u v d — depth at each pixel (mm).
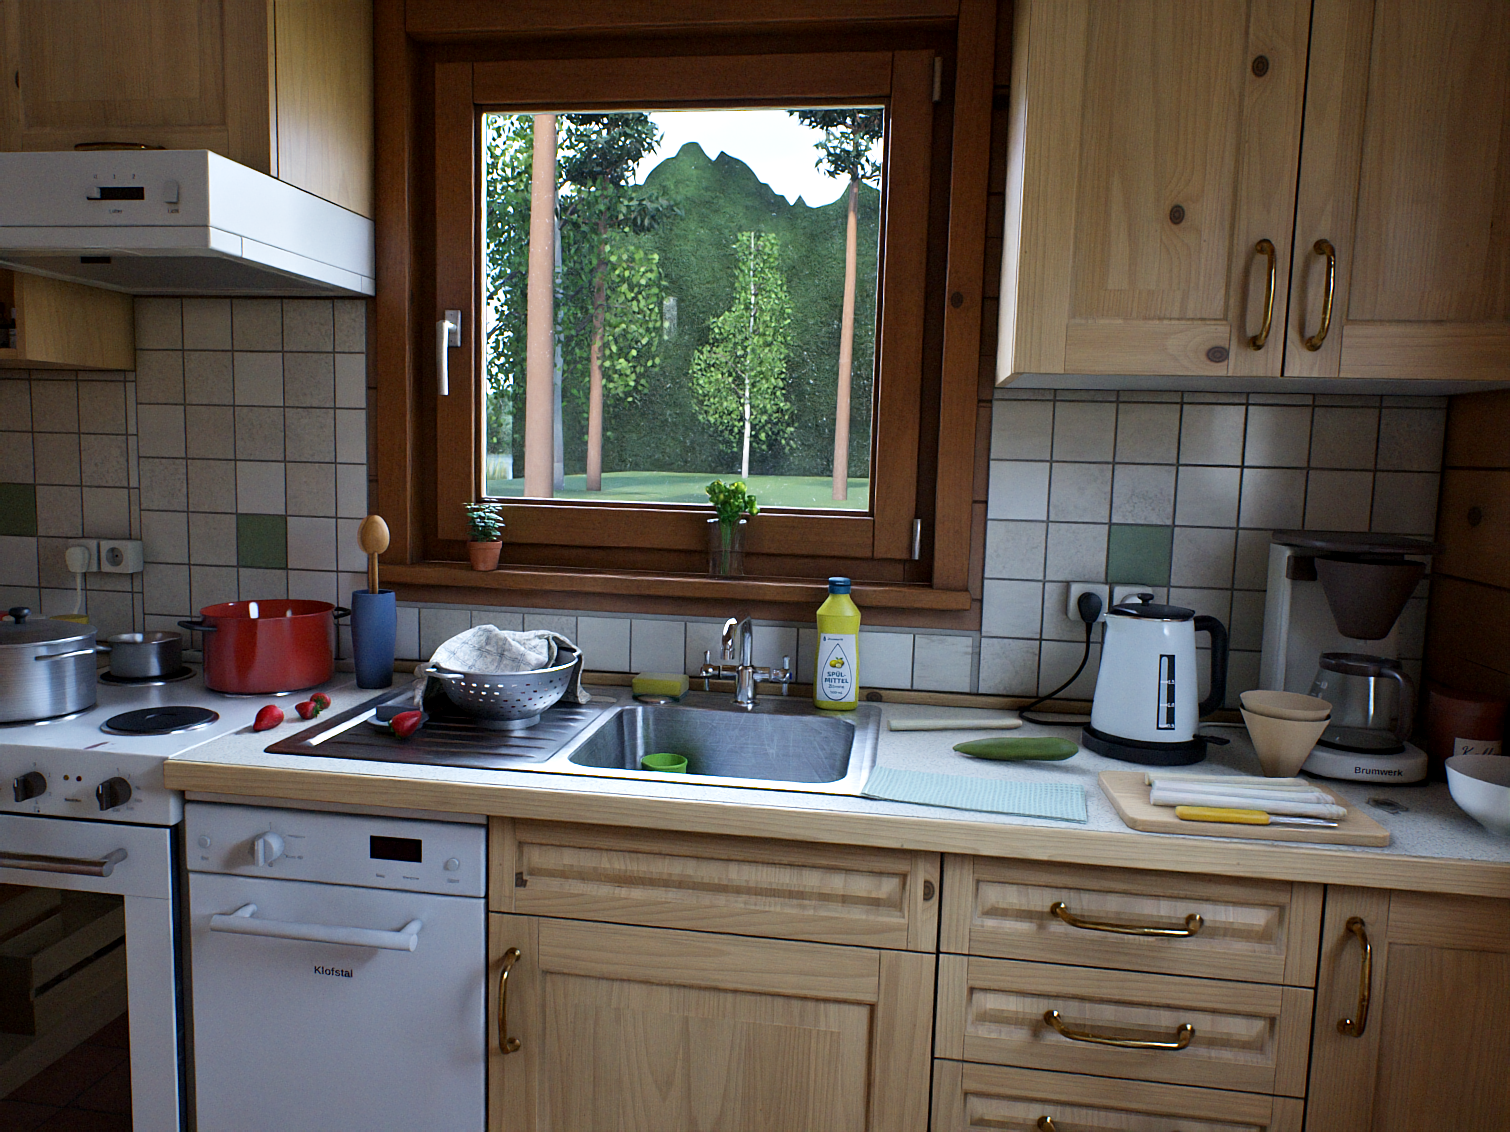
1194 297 1447
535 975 1419
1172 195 1435
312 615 1821
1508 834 1265
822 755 1766
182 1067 1529
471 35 1893
